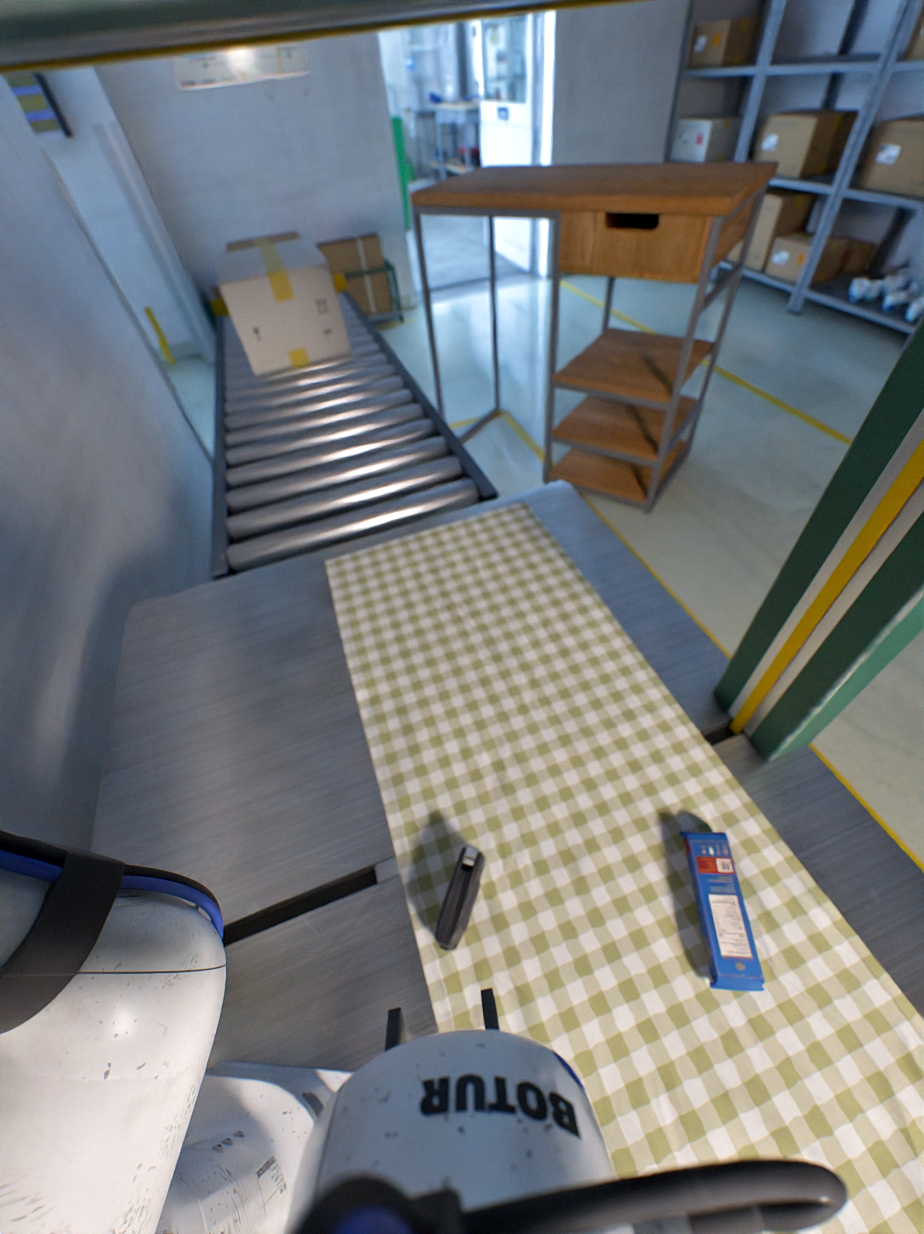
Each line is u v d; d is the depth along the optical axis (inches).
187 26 3.14
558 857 17.66
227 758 21.42
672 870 17.08
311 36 3.60
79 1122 6.22
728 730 20.80
